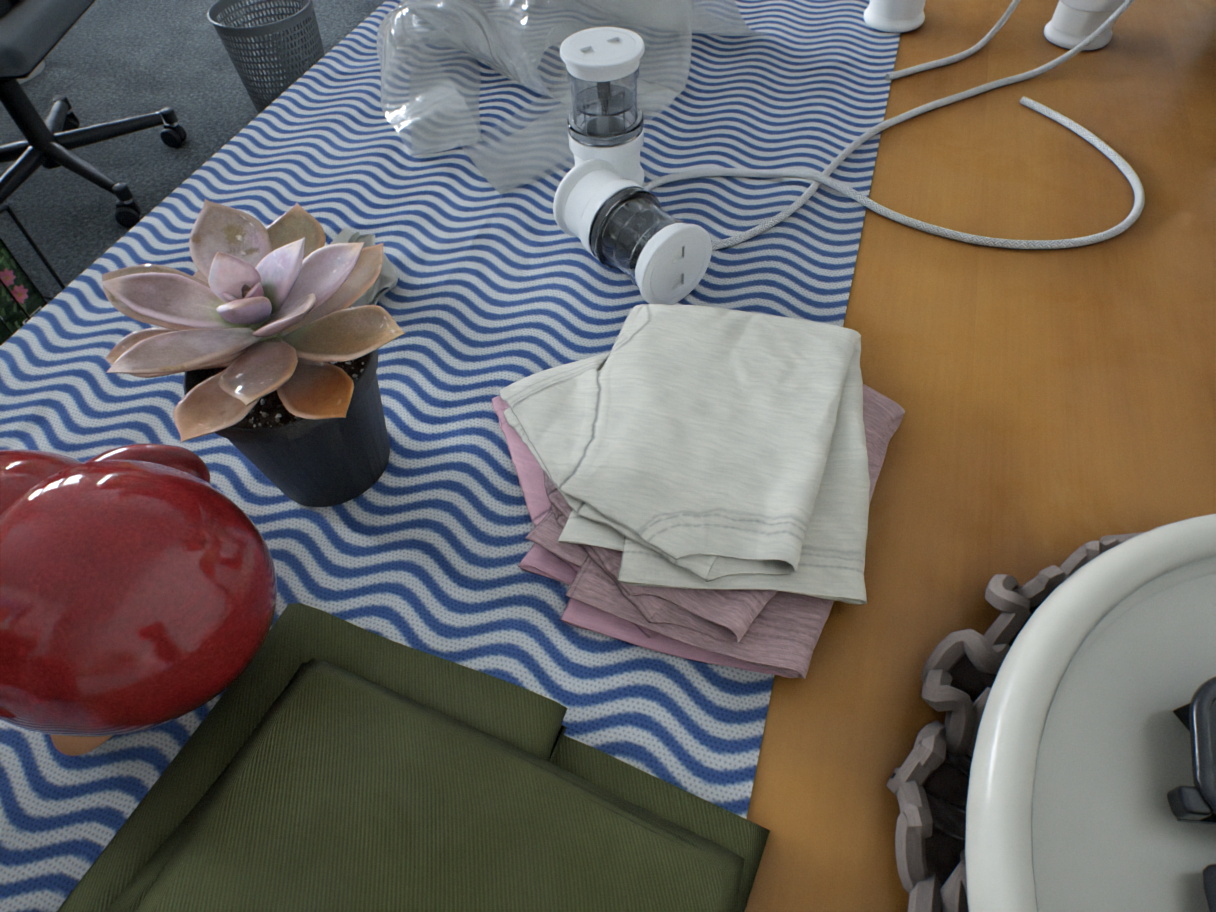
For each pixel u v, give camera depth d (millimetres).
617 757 288
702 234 417
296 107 609
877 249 464
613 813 252
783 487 326
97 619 232
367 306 316
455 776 255
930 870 252
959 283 441
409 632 324
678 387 368
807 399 355
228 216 322
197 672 248
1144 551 270
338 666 301
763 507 322
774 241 473
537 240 486
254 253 318
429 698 285
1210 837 228
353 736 264
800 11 665
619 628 317
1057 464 360
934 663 291
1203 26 612
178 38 2423
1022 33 621
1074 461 361
